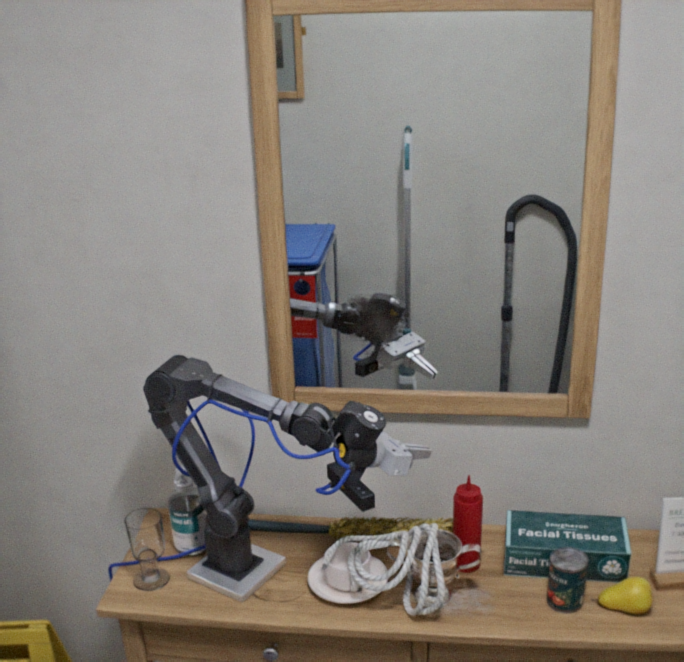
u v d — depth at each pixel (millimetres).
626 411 1691
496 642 1510
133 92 1565
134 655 1670
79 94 1579
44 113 1602
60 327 1782
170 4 1493
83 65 1556
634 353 1641
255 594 1633
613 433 1714
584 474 1759
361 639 1580
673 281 1575
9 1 1524
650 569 1623
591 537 1640
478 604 1586
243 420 1812
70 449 1902
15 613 2133
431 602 1581
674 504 1566
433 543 1542
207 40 1511
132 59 1541
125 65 1547
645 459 1728
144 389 1544
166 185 1629
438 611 1573
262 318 1713
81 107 1589
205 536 1671
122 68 1550
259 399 1504
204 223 1650
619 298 1602
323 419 1482
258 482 1870
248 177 1602
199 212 1642
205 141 1585
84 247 1702
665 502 1565
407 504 1843
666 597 1574
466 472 1793
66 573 2052
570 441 1733
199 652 1648
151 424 1847
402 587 1639
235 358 1757
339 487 1466
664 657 1512
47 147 1628
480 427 1747
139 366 1794
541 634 1505
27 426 1893
